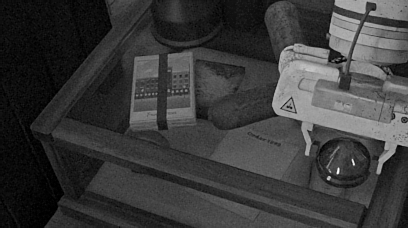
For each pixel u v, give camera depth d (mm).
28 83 953
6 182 964
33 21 924
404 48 657
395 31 644
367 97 645
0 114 908
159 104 845
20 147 976
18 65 918
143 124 830
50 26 968
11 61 901
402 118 689
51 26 970
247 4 941
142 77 889
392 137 699
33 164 1021
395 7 633
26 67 938
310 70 714
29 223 1053
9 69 901
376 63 673
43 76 985
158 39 966
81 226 1018
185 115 826
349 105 653
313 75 714
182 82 873
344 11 662
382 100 641
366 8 637
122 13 2504
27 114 971
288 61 735
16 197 999
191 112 829
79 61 1072
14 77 917
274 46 890
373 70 863
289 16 908
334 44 685
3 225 983
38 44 954
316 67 711
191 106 837
